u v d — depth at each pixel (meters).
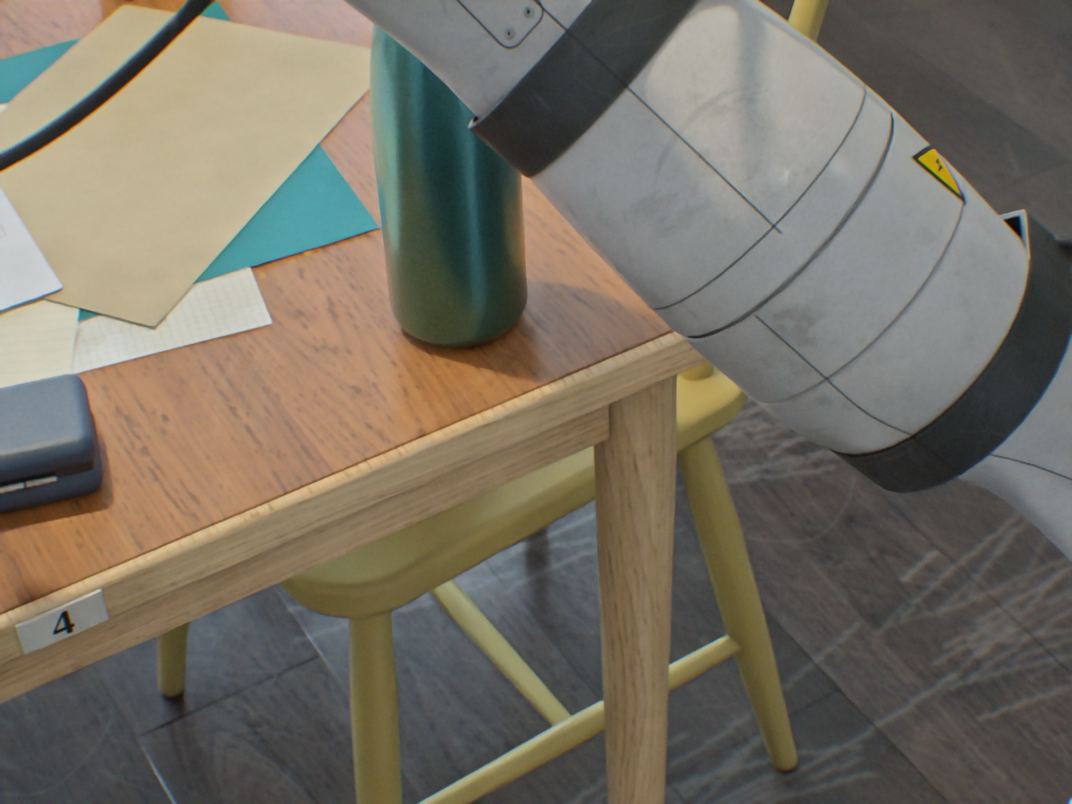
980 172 2.410
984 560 1.912
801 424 0.579
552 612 1.885
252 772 1.750
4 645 0.896
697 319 0.560
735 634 1.605
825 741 1.751
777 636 1.849
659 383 1.077
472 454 0.991
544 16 0.555
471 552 1.327
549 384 1.000
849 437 0.575
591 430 1.091
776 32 0.554
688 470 1.489
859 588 1.891
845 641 1.841
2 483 0.929
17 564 0.915
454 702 1.805
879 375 0.553
